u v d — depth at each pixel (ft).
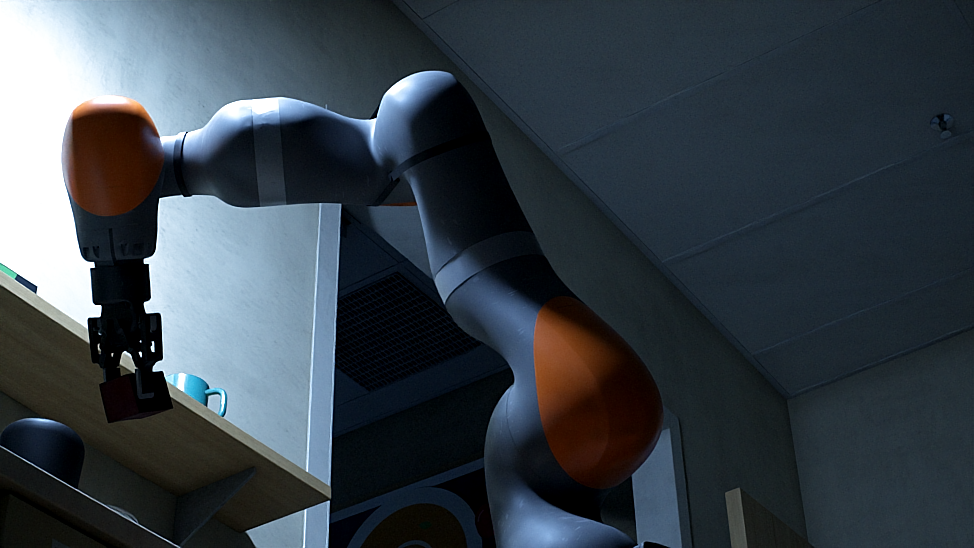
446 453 19.978
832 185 14.348
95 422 7.343
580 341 5.685
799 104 13.461
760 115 13.568
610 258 14.297
